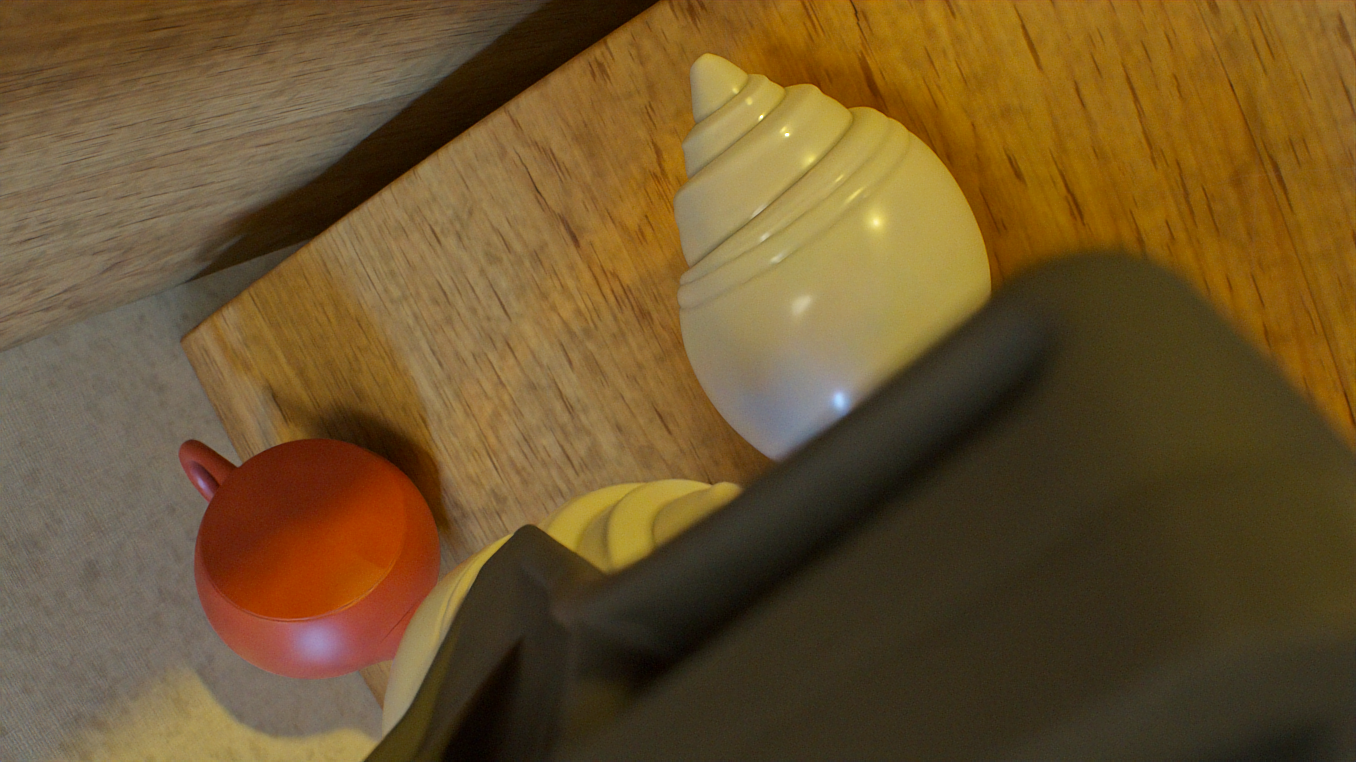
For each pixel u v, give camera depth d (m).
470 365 0.316
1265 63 0.182
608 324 0.283
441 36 0.258
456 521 0.347
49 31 0.144
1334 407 0.198
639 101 0.253
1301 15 0.176
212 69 0.197
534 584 0.113
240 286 0.426
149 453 0.375
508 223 0.288
